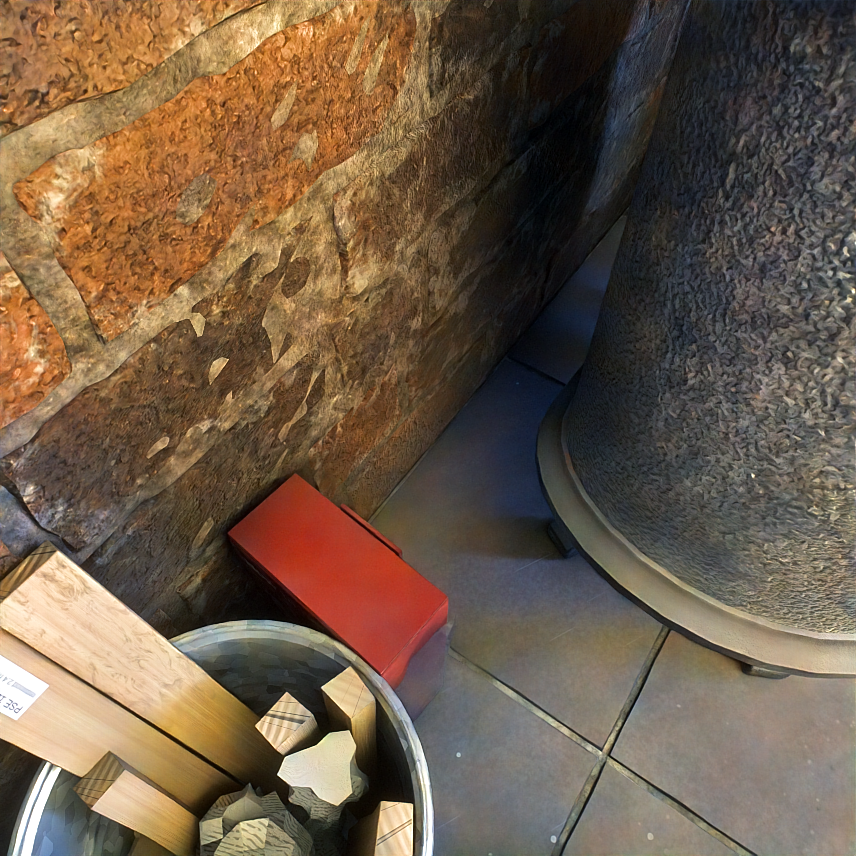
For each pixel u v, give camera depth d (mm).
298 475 429
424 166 409
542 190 598
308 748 351
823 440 292
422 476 655
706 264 286
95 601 306
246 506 431
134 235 258
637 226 331
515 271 641
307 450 468
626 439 398
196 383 331
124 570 354
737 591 408
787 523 341
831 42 205
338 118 327
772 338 276
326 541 401
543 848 476
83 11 203
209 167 275
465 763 507
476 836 480
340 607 378
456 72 393
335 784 341
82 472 293
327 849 446
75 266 243
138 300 276
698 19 256
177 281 288
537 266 701
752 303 275
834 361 264
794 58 217
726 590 413
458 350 615
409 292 479
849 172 219
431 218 451
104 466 304
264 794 402
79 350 265
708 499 366
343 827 478
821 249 240
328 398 454
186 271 290
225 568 444
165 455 337
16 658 289
